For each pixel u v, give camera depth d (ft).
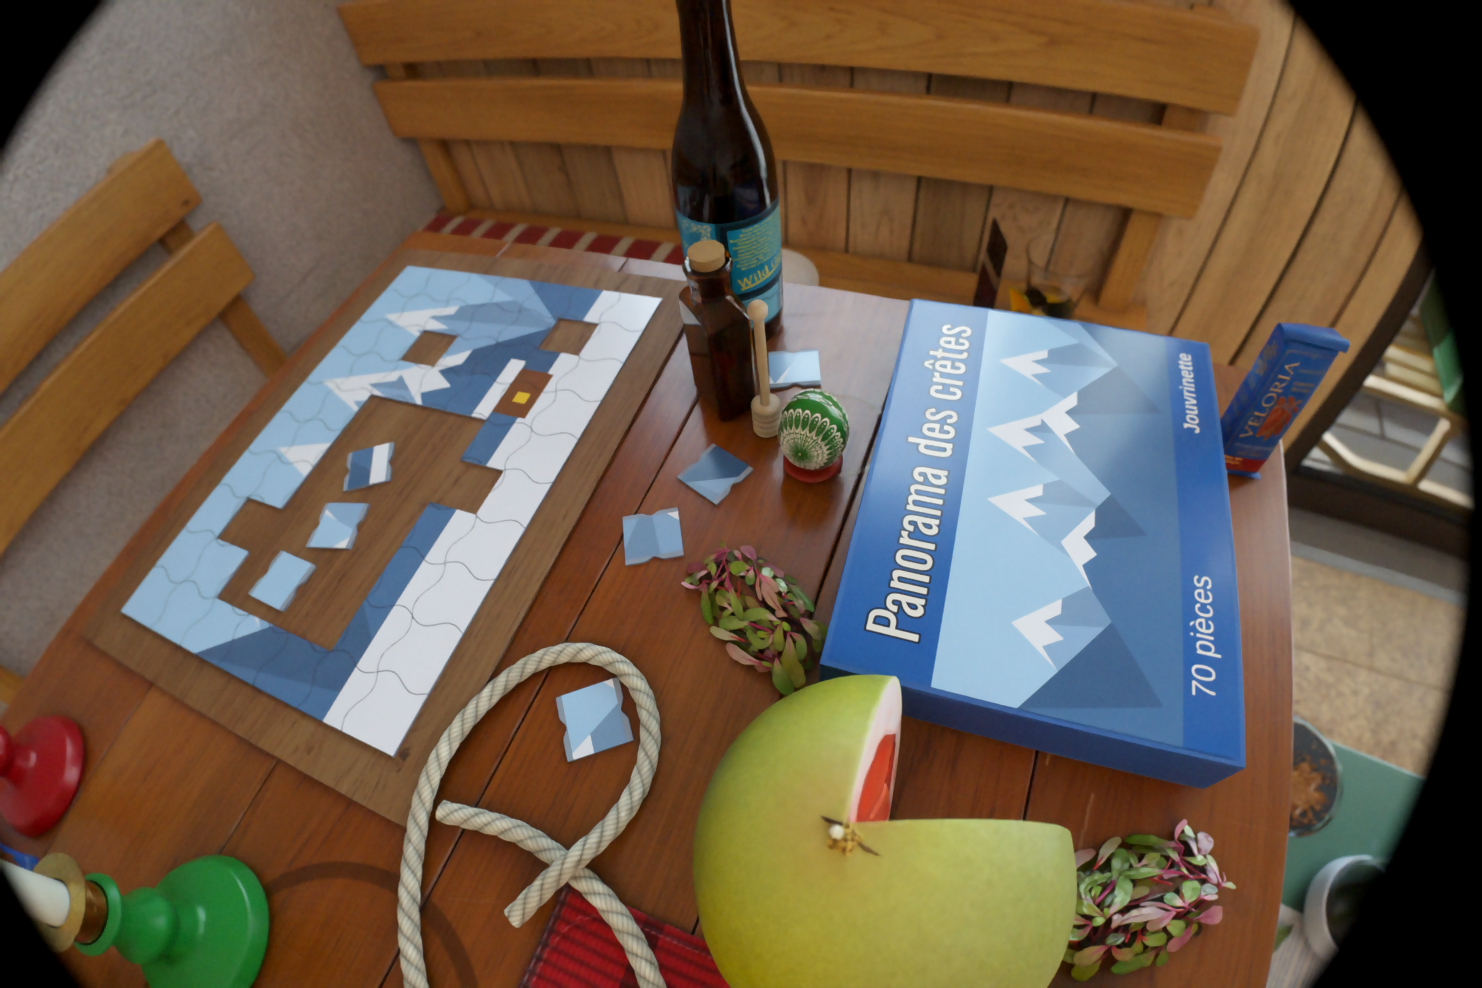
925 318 1.471
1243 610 1.165
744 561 1.344
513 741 1.228
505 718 1.255
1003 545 1.136
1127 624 1.026
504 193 4.009
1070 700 0.975
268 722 1.296
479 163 3.887
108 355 2.534
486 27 2.953
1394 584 3.459
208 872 1.096
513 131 3.400
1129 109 2.339
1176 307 2.881
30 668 2.601
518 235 3.675
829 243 3.410
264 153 3.070
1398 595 3.418
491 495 1.541
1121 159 2.357
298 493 1.643
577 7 2.723
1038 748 1.057
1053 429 1.257
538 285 1.974
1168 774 0.979
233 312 3.078
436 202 4.207
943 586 1.109
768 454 1.525
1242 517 1.270
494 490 1.548
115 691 1.400
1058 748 1.031
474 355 1.832
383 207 3.841
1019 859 0.664
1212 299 2.771
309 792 1.218
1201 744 0.907
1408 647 3.237
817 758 0.749
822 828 0.693
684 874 1.064
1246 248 2.529
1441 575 3.401
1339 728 3.102
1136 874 0.915
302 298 3.520
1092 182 2.475
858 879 0.655
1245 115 2.149
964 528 1.165
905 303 1.746
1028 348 1.382
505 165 3.825
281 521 1.598
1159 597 1.042
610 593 1.376
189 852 1.172
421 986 0.982
